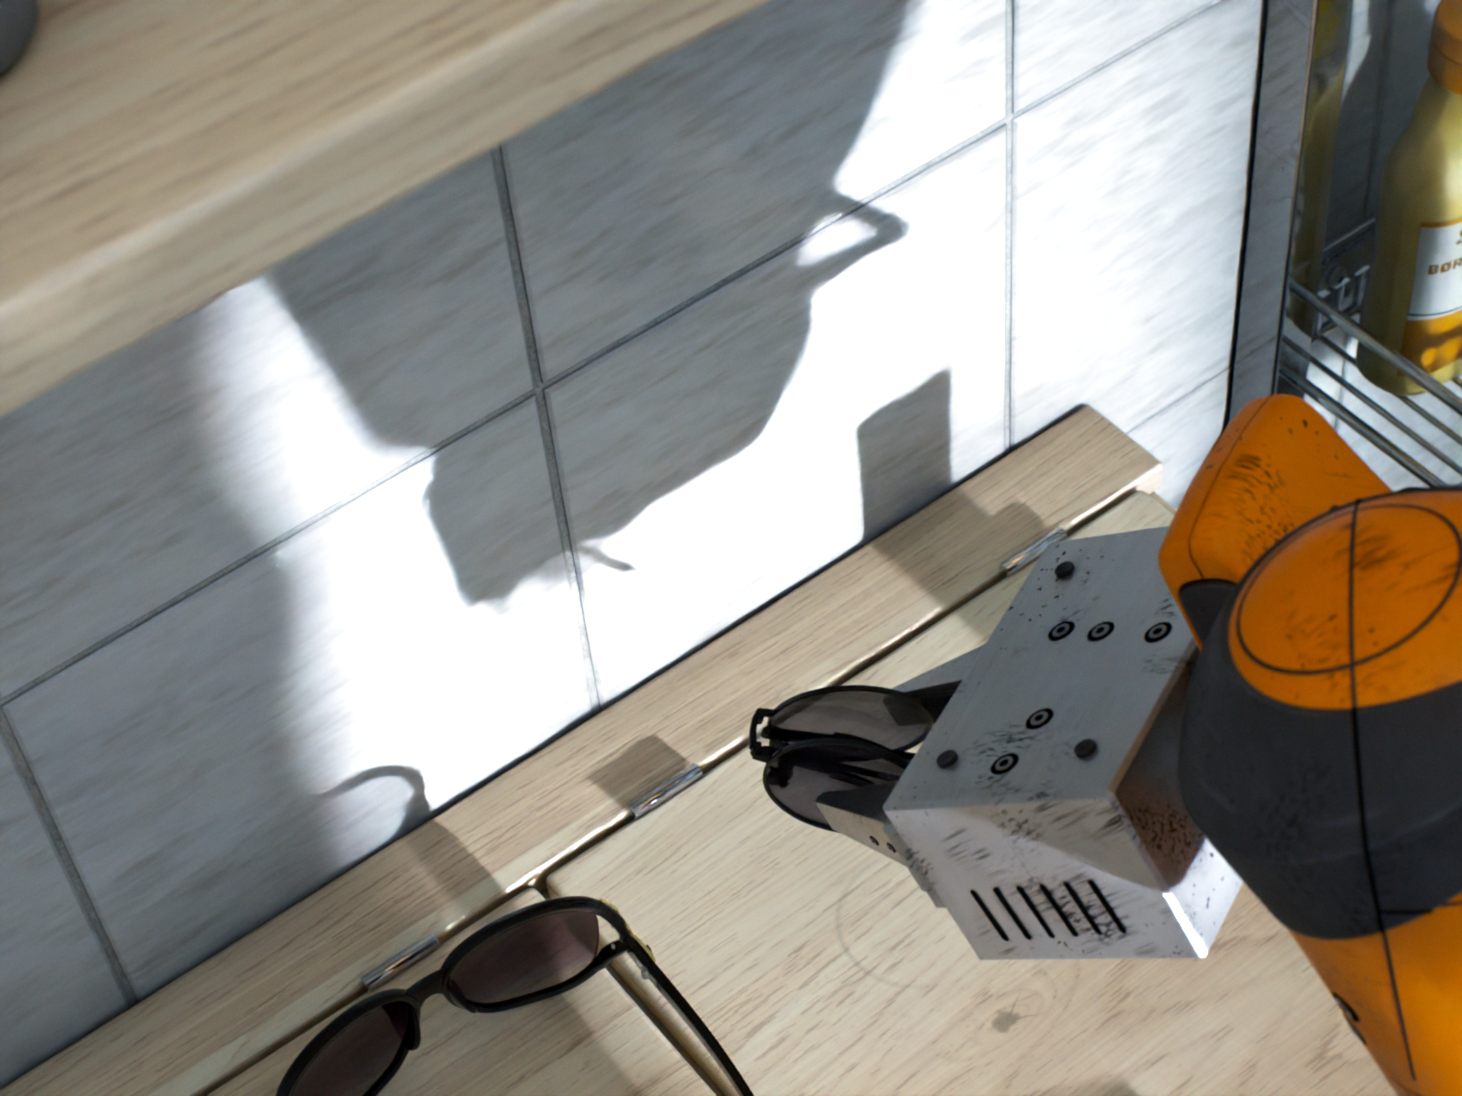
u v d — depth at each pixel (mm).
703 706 955
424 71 401
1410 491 535
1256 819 512
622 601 930
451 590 870
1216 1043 843
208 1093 878
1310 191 989
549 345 825
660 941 892
